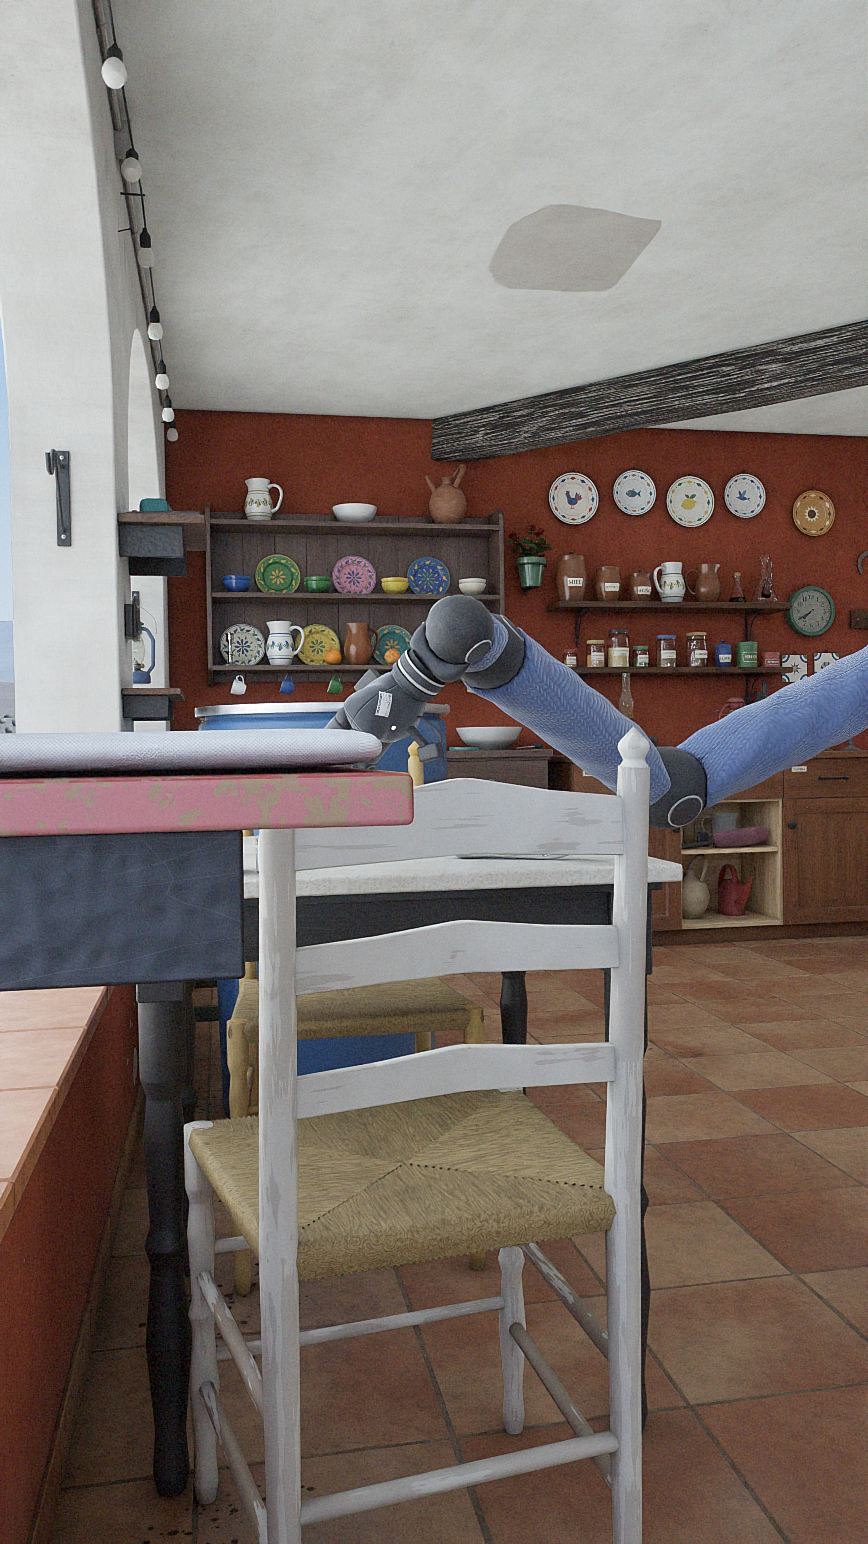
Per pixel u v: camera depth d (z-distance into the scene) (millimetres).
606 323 4108
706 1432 1489
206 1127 1351
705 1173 2384
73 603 2493
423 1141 1314
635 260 3579
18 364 2440
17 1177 1075
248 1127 1352
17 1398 1152
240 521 4896
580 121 2778
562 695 1407
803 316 4071
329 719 2528
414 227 3328
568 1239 2078
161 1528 1319
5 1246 1106
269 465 5129
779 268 3656
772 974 4427
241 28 2400
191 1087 1951
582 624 5419
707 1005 3919
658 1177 2367
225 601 5039
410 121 2766
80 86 2084
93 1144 1849
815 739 1633
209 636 4875
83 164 2217
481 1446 1464
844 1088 2955
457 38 2446
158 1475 1373
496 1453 1449
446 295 3832
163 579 4690
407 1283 1914
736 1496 1359
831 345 4187
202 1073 3186
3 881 433
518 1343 1444
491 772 4903
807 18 2397
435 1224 1074
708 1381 1605
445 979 4431
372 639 5192
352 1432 1499
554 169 3007
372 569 5188
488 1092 1475
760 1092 2932
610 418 4727
